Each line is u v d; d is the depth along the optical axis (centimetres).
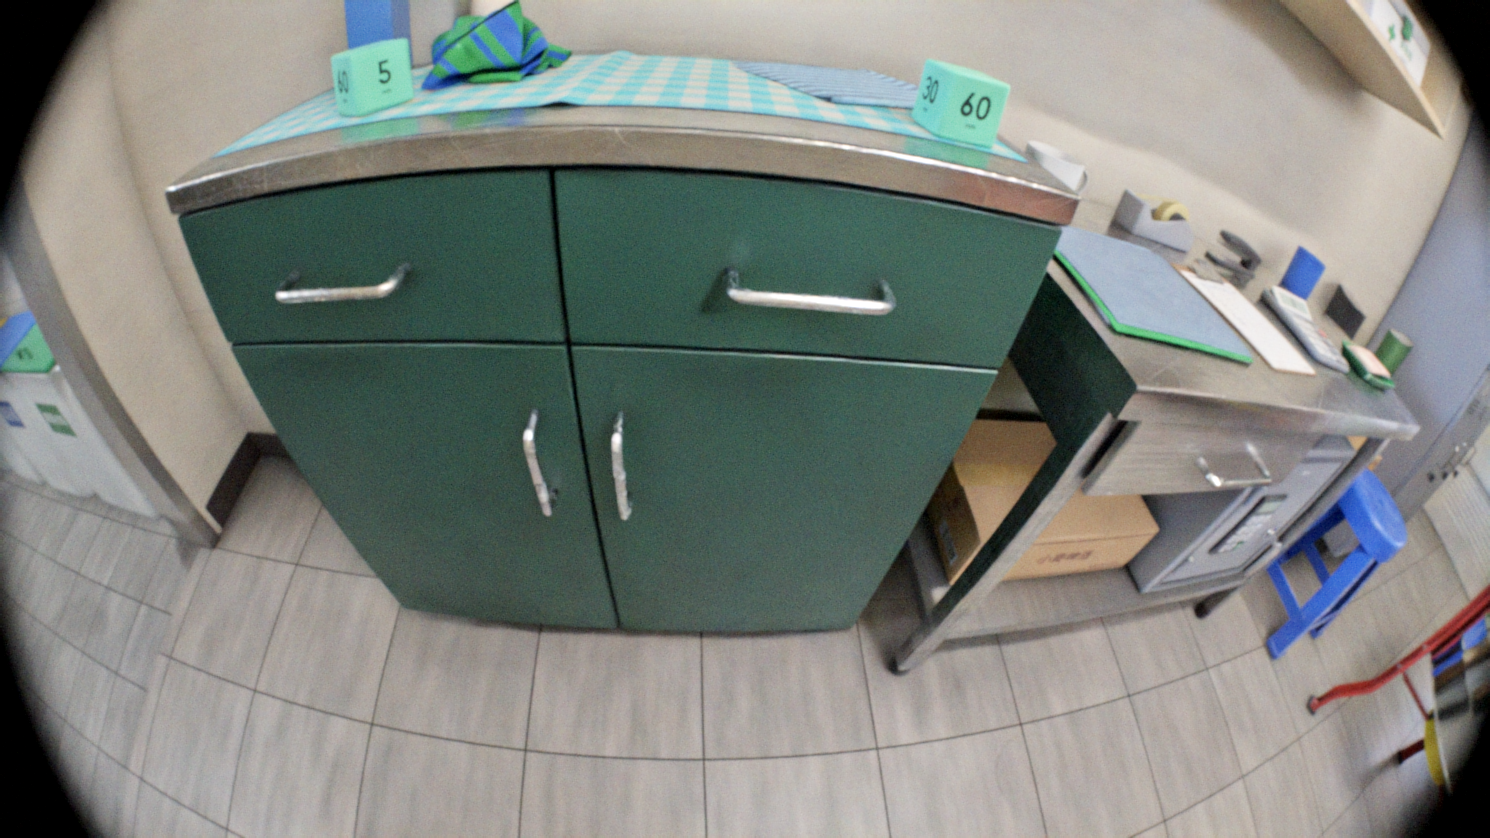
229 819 48.1
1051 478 53.0
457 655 84.5
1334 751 72.9
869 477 59.4
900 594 106.2
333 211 32.2
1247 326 53.0
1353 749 71.6
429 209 33.8
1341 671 90.5
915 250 39.7
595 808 70.7
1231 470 51.0
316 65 50.3
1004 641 100.0
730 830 71.2
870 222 37.9
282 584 84.3
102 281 47.3
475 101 35.7
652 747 79.6
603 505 60.0
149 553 76.5
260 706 65.8
